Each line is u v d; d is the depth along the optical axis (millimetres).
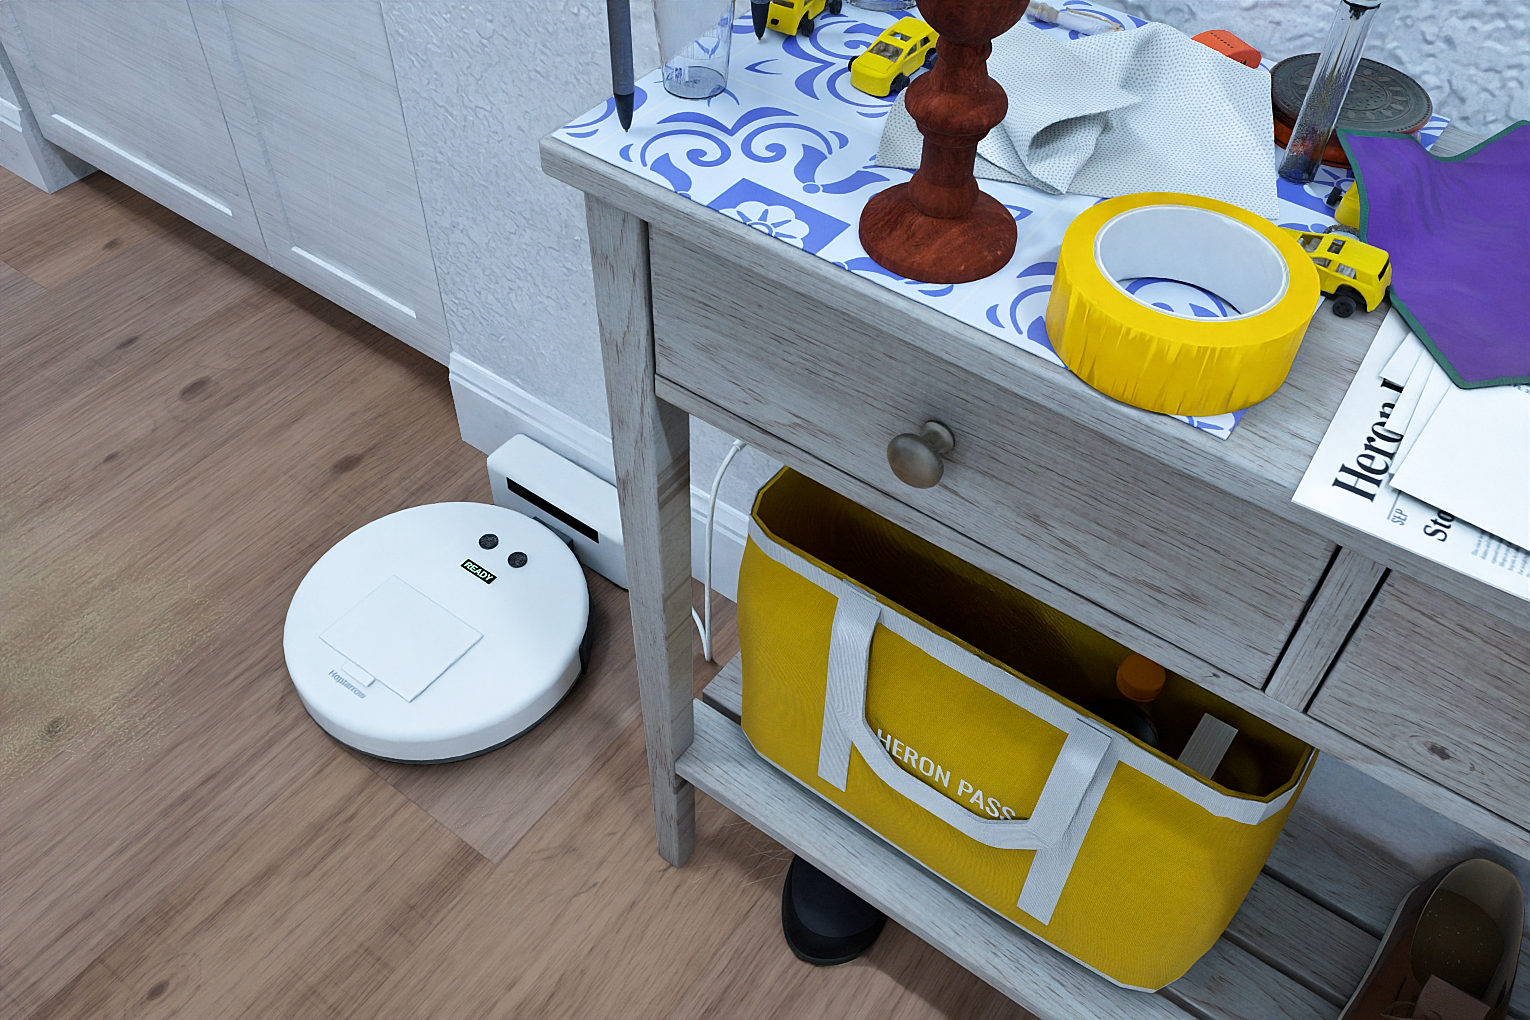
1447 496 505
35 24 1746
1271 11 743
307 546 1528
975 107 552
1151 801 800
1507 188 646
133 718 1362
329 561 1412
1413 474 513
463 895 1235
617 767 1334
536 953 1198
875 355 645
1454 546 493
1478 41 687
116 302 1828
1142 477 586
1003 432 623
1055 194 644
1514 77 687
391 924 1214
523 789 1314
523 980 1181
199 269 1884
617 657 1429
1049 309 570
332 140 1467
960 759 901
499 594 1385
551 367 1447
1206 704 1001
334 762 1331
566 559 1422
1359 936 1017
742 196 641
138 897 1227
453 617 1356
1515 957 945
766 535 893
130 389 1706
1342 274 591
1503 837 586
